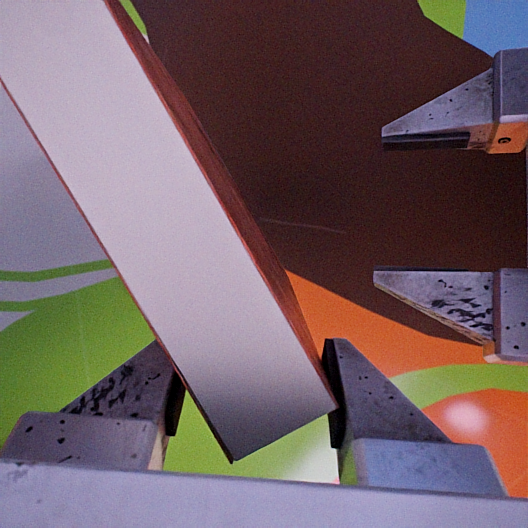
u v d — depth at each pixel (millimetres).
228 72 352
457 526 55
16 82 80
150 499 55
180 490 56
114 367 300
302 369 86
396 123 146
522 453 316
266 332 85
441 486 72
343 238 335
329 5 374
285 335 85
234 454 88
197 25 358
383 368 318
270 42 361
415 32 378
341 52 366
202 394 87
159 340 85
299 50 363
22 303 302
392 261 335
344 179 344
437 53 376
